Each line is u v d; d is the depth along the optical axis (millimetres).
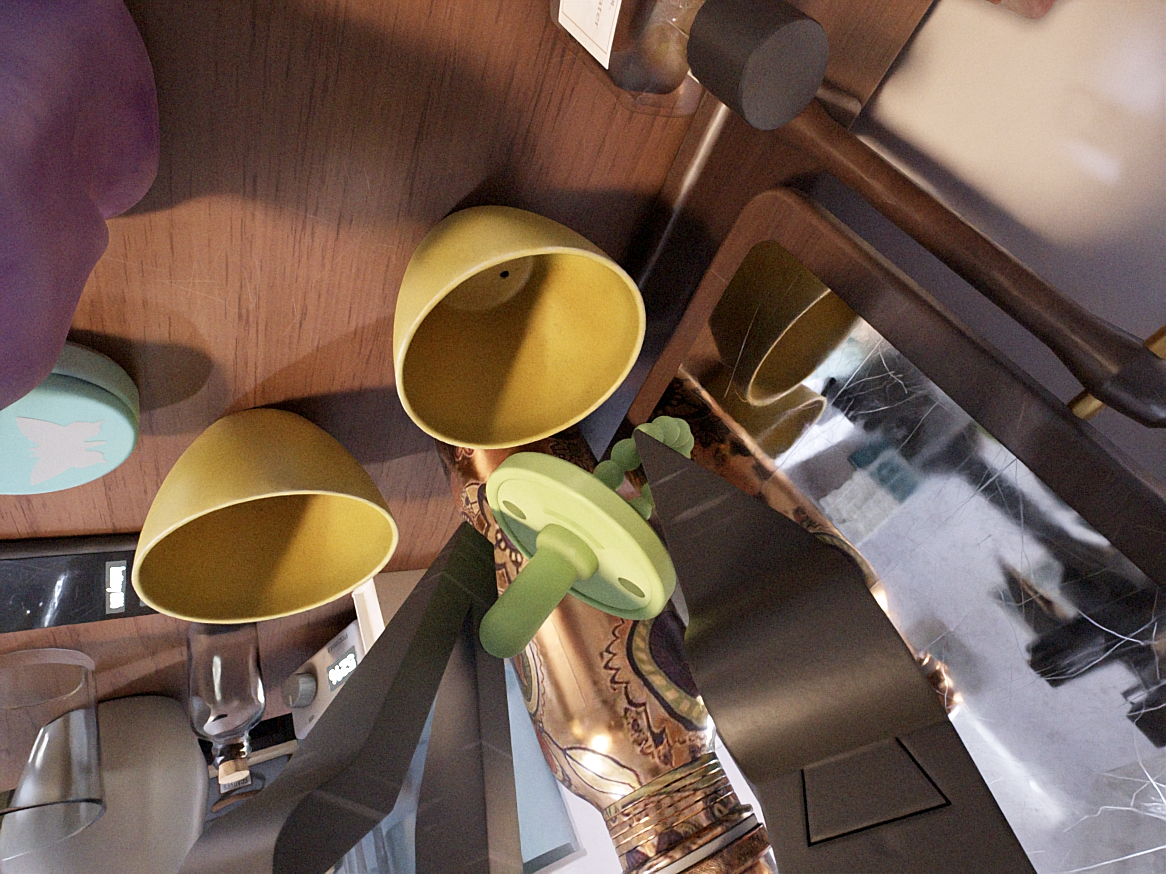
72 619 317
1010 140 267
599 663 228
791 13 127
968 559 204
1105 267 242
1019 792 203
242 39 174
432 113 211
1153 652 168
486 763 110
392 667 102
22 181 103
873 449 225
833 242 226
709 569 78
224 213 207
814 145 242
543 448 287
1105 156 240
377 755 90
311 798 79
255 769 1803
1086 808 187
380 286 255
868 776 52
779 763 55
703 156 253
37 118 107
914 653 225
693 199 268
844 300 226
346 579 299
